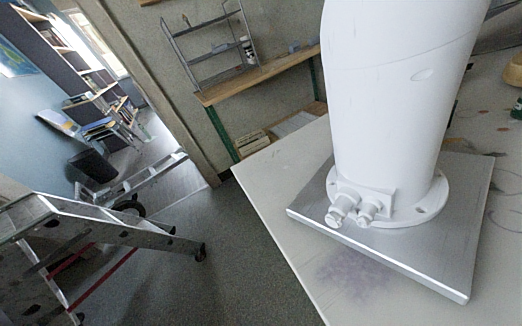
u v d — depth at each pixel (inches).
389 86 5.12
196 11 52.01
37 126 102.57
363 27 4.58
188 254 50.66
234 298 42.99
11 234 29.25
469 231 7.14
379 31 4.49
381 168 6.85
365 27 4.56
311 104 77.63
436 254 6.87
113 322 47.92
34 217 33.15
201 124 64.60
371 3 4.27
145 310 47.46
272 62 57.45
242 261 48.94
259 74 50.87
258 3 57.24
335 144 7.90
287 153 15.35
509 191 8.47
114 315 49.13
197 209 69.46
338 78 5.80
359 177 7.63
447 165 9.42
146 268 56.61
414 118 5.56
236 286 44.77
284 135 63.78
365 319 6.63
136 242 40.48
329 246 8.76
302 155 14.55
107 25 46.20
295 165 13.89
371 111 5.71
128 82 237.34
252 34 59.82
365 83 5.31
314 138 15.81
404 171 6.77
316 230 9.54
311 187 10.91
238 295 43.19
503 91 13.25
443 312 6.30
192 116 62.31
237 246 52.70
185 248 49.68
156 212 75.22
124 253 63.89
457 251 6.79
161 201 80.11
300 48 58.64
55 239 60.98
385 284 7.16
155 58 52.38
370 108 5.66
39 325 32.22
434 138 6.21
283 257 46.50
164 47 52.22
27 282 30.67
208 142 68.31
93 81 175.86
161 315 45.35
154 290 50.58
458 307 6.31
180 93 58.14
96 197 74.48
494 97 13.07
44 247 61.45
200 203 71.52
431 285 6.56
